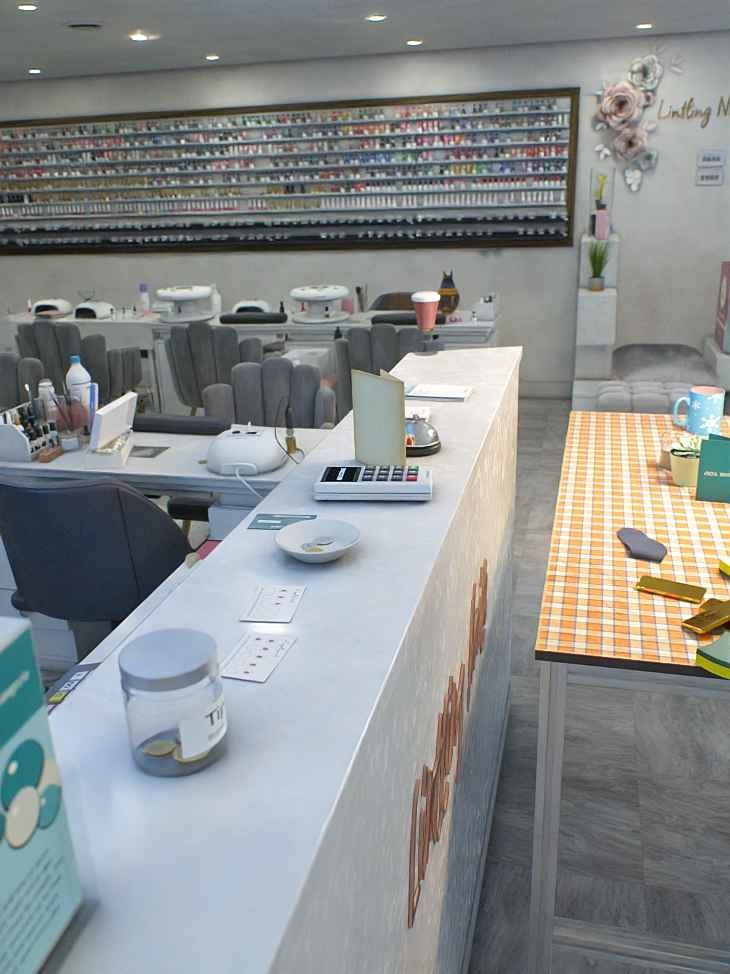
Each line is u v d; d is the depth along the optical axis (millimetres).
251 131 6042
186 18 4159
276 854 609
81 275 6752
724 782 2309
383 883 891
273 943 538
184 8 3912
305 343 5003
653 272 5720
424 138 5747
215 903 569
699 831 2144
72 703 794
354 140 5893
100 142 6307
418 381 1953
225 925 552
